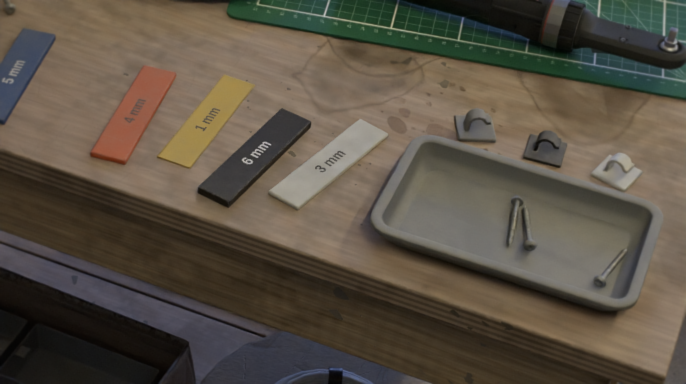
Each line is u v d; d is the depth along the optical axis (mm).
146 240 991
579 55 1105
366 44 1095
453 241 944
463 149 989
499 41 1109
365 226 951
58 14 1086
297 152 998
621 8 1157
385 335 962
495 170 987
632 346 896
